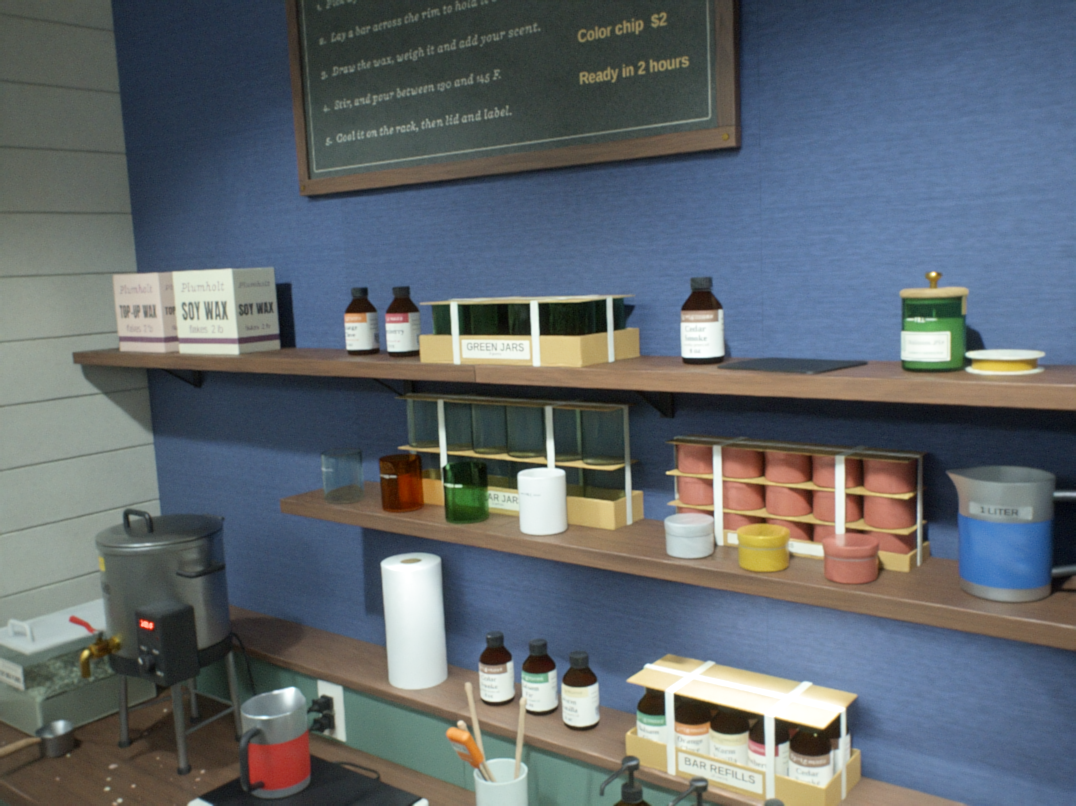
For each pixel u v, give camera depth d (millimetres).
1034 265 1331
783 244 1535
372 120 1992
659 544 1581
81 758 2079
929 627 1479
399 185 1977
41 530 2428
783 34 1492
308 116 2100
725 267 1598
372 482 2138
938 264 1404
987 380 1203
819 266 1506
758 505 1546
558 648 1908
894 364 1407
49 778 2001
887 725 1537
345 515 1911
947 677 1473
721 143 1547
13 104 2330
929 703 1494
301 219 2182
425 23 1878
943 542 1450
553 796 1757
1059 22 1277
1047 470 1355
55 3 2392
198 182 2381
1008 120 1327
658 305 1680
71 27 2424
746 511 1543
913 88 1393
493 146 1820
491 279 1887
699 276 1627
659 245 1664
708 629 1705
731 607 1673
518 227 1833
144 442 2622
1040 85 1299
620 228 1704
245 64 2224
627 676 1820
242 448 2416
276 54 2160
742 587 1423
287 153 2180
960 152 1367
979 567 1268
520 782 1679
